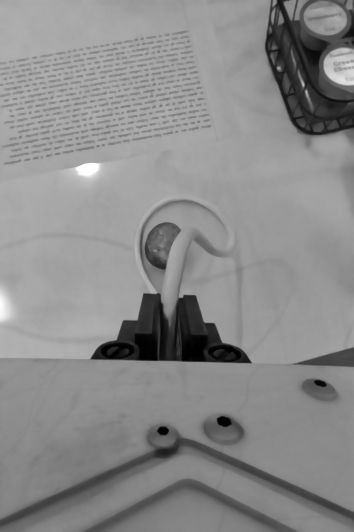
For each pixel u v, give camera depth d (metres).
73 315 0.327
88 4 0.394
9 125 0.365
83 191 0.350
